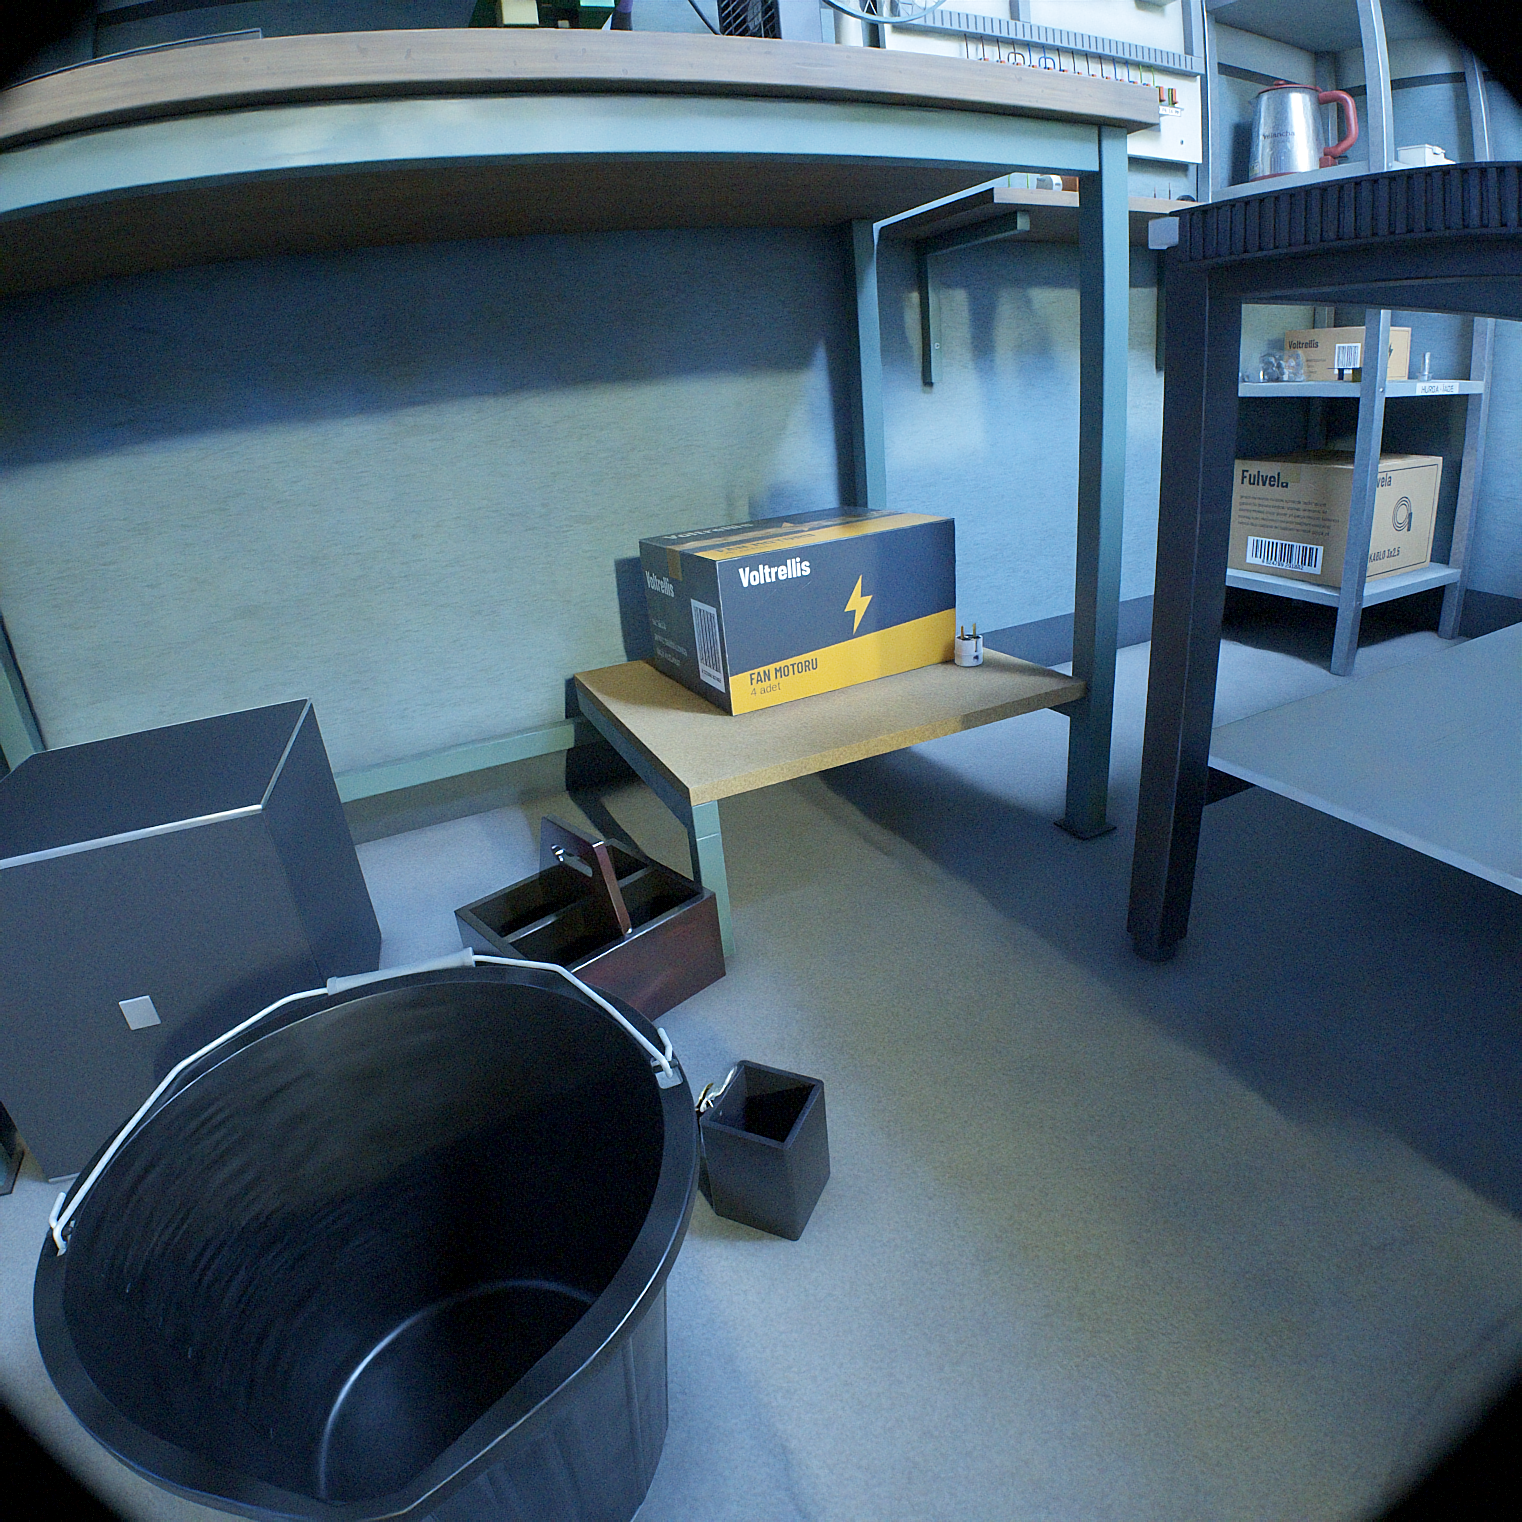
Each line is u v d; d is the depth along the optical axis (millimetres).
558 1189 581
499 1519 341
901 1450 491
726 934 985
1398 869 1009
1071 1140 705
